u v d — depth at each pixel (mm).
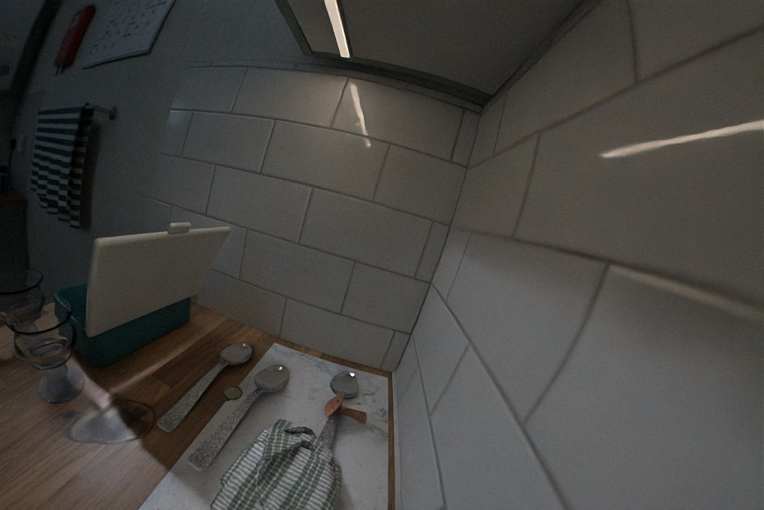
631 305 63
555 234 125
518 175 188
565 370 87
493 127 272
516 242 170
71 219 391
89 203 431
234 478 138
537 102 167
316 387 327
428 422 209
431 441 185
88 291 147
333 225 381
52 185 344
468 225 290
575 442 62
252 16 330
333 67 335
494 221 219
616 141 81
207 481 140
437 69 279
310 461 176
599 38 82
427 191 361
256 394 258
